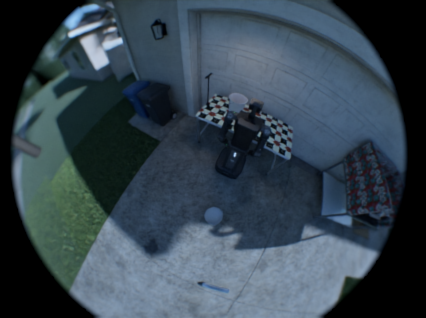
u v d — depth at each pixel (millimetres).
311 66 892
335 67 706
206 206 1780
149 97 1707
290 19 525
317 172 2089
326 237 1380
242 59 1324
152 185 1895
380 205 495
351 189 1013
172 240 1487
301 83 1144
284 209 1740
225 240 1522
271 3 478
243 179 2010
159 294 993
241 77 1582
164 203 1765
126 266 1159
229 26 978
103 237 1330
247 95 1809
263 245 1459
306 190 1895
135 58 1787
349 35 320
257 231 1581
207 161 2153
